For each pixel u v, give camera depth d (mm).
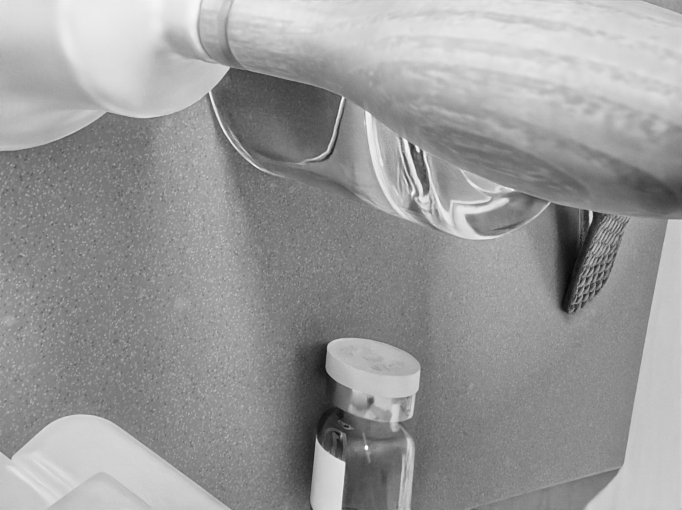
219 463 279
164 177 250
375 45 125
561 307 392
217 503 52
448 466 355
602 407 424
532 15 111
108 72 165
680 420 431
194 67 172
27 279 228
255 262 277
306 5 141
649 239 432
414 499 344
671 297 439
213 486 278
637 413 444
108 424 54
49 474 51
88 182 235
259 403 286
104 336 245
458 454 358
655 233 435
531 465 392
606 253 388
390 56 122
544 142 106
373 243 310
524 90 107
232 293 272
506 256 362
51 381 237
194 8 156
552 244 381
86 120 221
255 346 282
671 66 100
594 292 399
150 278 252
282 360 290
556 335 392
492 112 110
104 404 248
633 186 102
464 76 112
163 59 167
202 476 275
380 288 316
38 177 225
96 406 247
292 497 301
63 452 52
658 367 440
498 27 112
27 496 50
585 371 411
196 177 257
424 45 118
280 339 288
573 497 460
